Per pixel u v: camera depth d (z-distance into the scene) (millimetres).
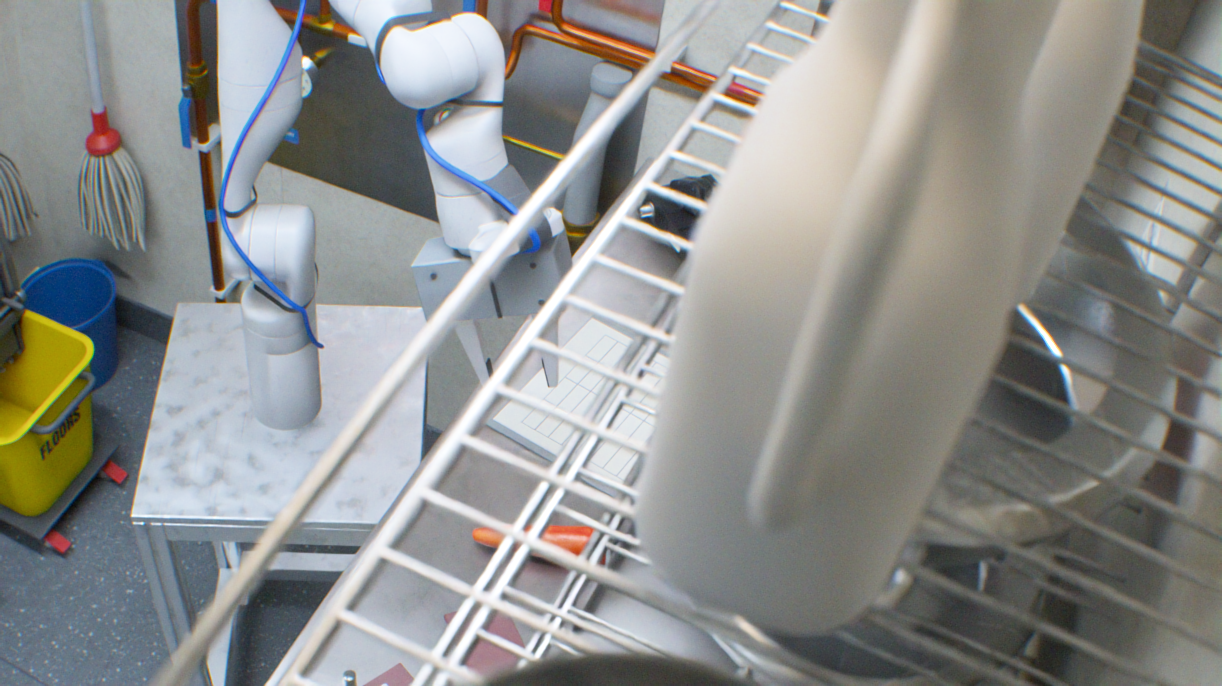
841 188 321
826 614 422
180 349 1738
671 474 400
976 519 586
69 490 2386
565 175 448
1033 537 593
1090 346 754
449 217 1150
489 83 1091
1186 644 539
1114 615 672
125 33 2064
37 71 2229
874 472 361
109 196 2276
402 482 1650
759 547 399
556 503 672
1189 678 514
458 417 1508
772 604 419
